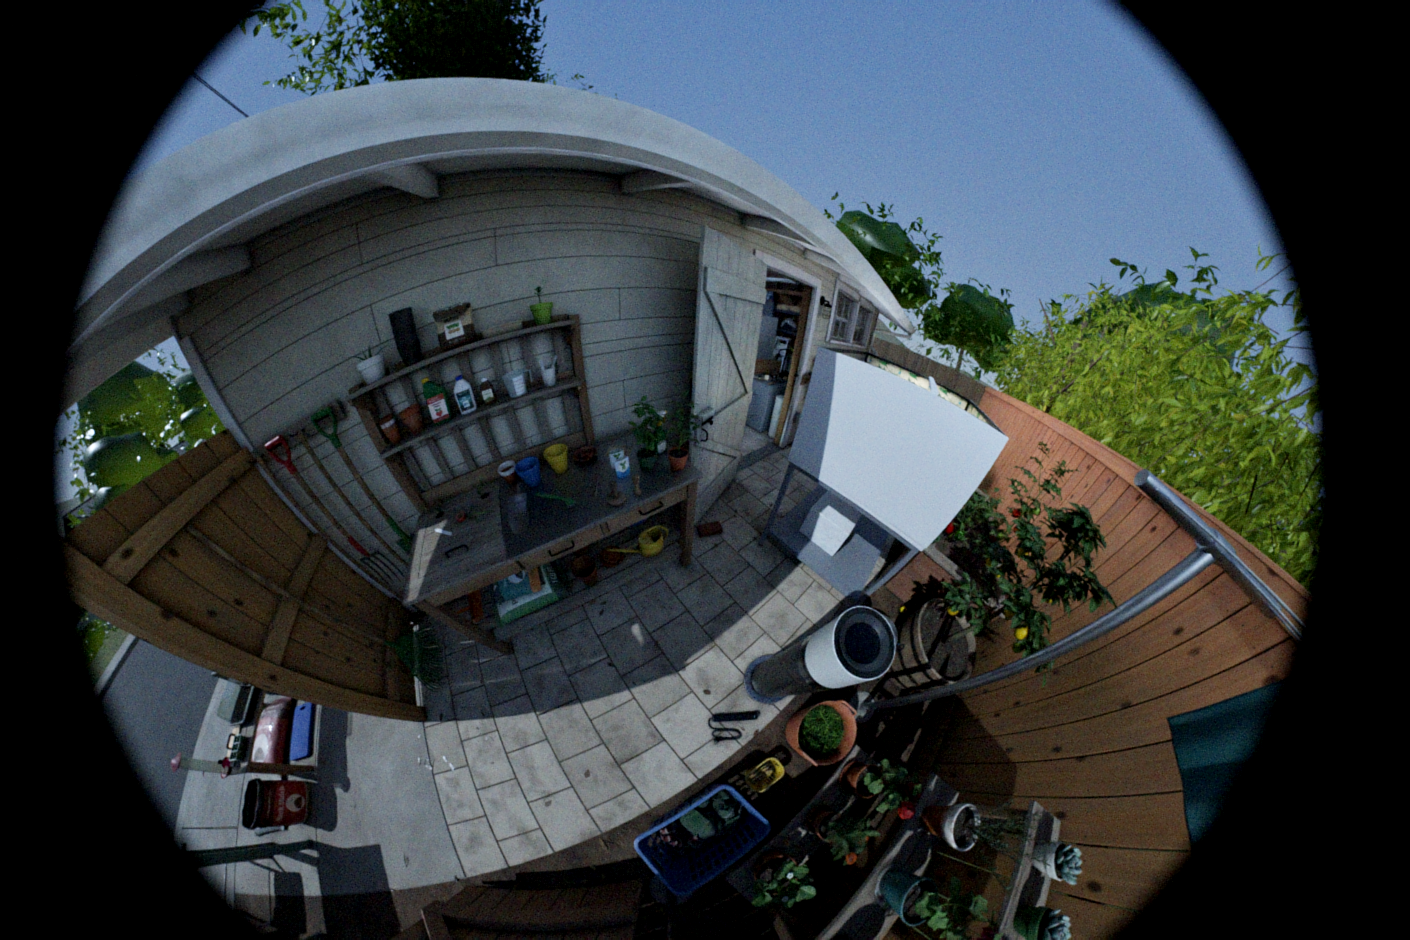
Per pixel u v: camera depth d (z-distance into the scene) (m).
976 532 1.294
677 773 0.624
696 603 1.492
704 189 0.704
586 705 0.884
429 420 0.707
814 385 1.070
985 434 0.483
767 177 0.377
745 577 1.661
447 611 0.650
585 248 0.791
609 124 0.166
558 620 1.285
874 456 0.936
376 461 0.578
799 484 2.532
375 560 0.664
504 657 0.987
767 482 2.539
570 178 0.518
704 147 0.268
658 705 0.943
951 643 0.729
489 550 0.741
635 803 0.465
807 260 1.597
